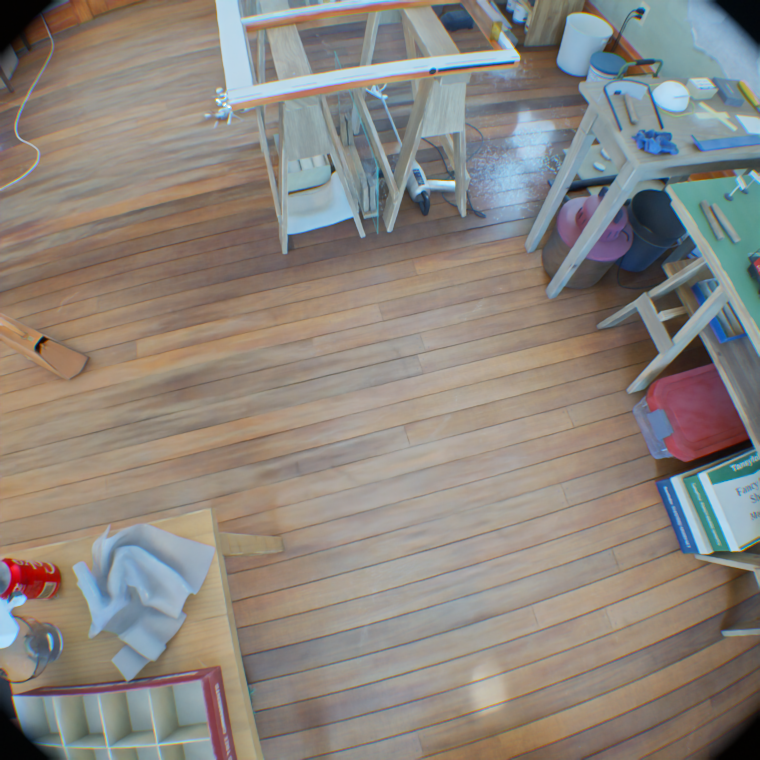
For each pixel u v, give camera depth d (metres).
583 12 2.241
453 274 1.728
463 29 2.334
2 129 2.074
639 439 1.499
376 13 1.494
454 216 1.831
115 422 1.499
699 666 1.232
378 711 1.201
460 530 1.388
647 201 1.642
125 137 2.005
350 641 1.270
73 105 2.113
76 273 1.719
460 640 1.274
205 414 1.514
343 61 2.208
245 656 1.249
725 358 1.207
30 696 0.528
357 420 1.513
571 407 1.538
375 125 2.024
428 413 1.525
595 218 1.290
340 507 1.409
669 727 1.167
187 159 1.943
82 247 1.766
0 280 1.711
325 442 1.484
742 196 1.009
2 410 1.506
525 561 1.356
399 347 1.613
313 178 1.841
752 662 1.225
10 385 1.542
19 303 1.669
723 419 1.336
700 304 1.266
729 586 1.319
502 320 1.658
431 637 1.277
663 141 0.999
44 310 1.657
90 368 1.570
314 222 1.767
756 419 1.141
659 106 1.087
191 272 1.723
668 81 1.078
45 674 0.609
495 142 1.995
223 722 0.577
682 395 1.364
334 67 2.188
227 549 0.844
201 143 1.980
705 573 1.336
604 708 1.198
